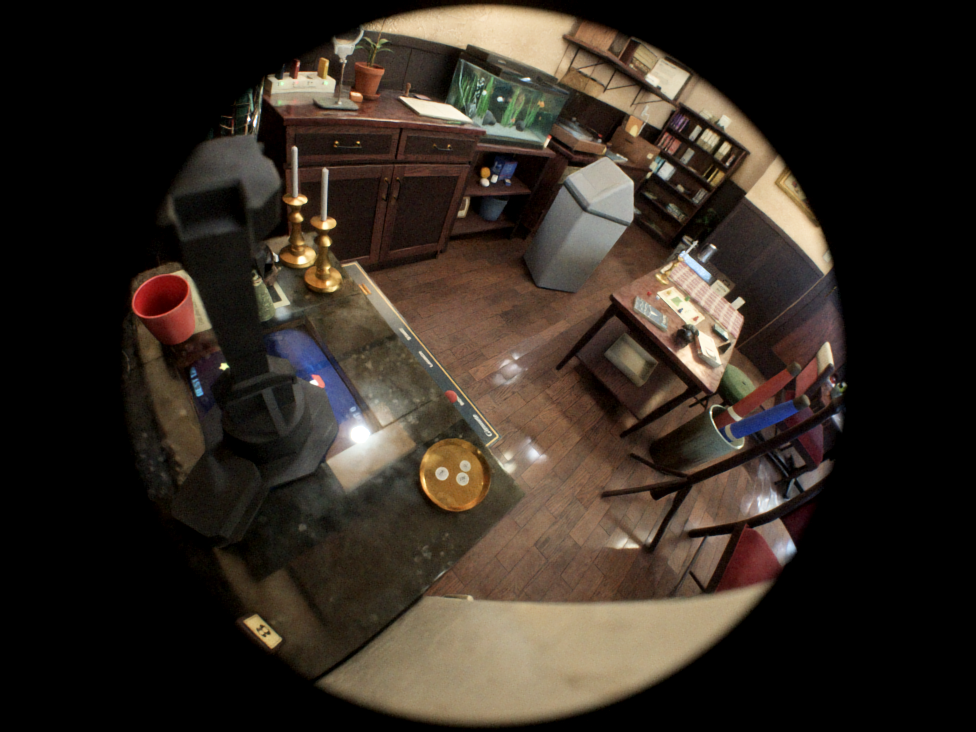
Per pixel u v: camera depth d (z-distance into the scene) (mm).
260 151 199
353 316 708
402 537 488
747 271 2604
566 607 161
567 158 1997
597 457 1523
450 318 1723
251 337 288
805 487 2067
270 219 210
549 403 1617
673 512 1259
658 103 2887
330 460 517
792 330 2502
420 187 1453
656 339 1294
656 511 1456
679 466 1526
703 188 3353
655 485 1289
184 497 357
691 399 2107
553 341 1924
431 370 802
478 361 1613
